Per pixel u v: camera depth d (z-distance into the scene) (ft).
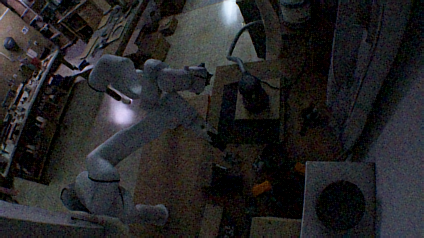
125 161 7.810
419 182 0.557
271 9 2.884
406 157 0.684
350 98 1.154
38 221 4.736
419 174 0.563
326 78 2.783
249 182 2.736
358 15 0.733
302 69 2.988
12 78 13.969
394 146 0.820
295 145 2.646
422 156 0.551
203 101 4.218
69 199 6.435
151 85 2.181
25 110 9.235
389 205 0.815
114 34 7.053
